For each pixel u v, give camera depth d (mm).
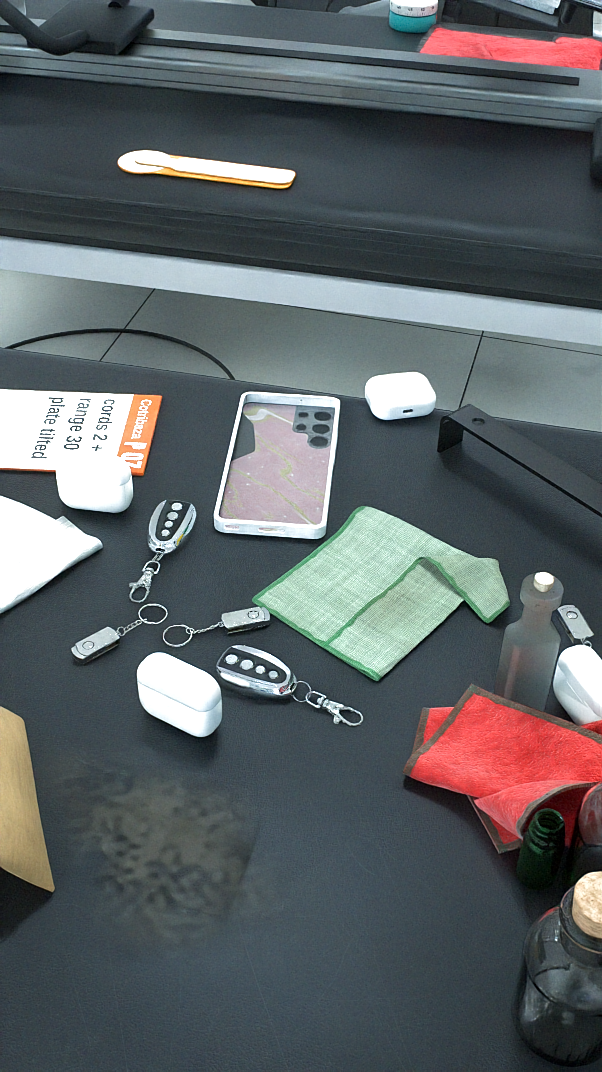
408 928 618
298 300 1313
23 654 762
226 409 969
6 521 856
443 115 1412
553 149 1383
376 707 734
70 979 591
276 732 717
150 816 665
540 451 870
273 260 1295
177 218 1283
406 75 1410
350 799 681
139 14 1508
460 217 1243
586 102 1364
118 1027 573
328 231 1255
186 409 968
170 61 1444
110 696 736
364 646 769
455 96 1393
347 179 1308
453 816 674
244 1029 574
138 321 2071
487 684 749
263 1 2341
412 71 1421
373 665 754
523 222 1237
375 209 1255
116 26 1471
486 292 1262
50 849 650
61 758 698
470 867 648
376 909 626
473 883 640
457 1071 560
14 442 925
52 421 947
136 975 594
